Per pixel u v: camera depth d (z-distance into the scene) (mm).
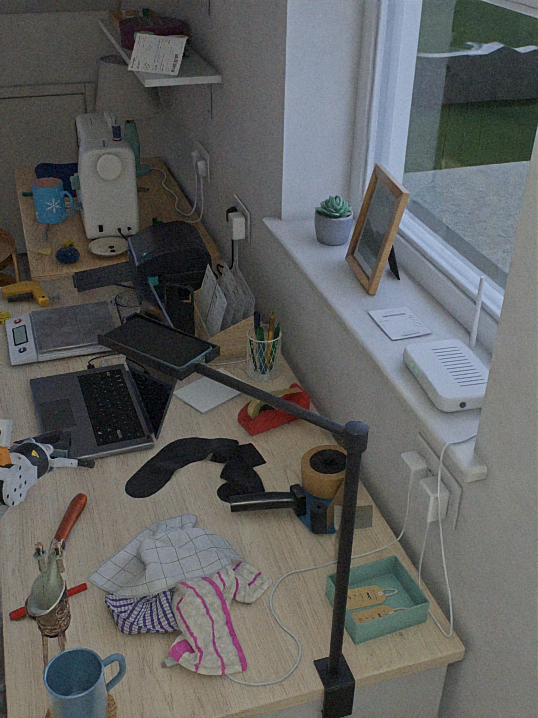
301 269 1694
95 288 2146
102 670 1105
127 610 1314
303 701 1208
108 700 1175
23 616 1306
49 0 3512
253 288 2214
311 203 1887
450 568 1316
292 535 1467
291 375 1907
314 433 1721
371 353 1409
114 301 2191
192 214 2692
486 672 1252
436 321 1502
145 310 1815
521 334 1022
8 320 2065
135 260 2134
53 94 3783
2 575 1377
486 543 1190
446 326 1487
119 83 2768
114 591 1343
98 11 3658
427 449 1316
